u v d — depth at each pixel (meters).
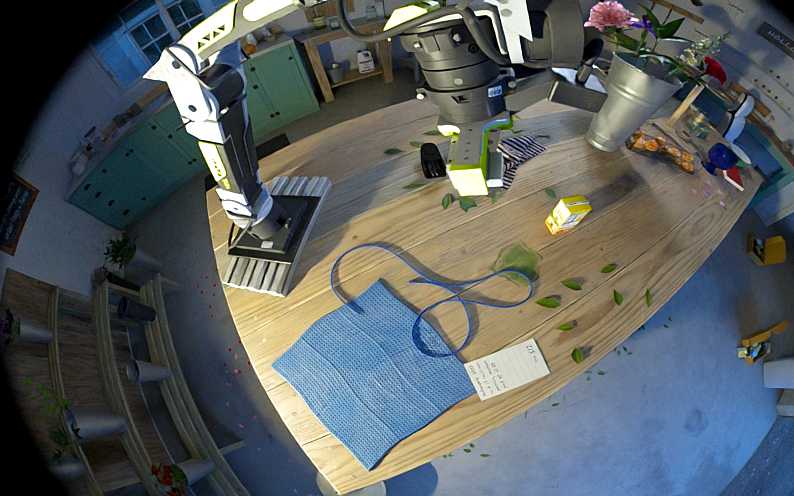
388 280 0.527
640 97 0.434
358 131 0.677
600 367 1.325
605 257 0.557
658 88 0.384
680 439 1.146
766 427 1.086
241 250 0.493
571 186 0.622
